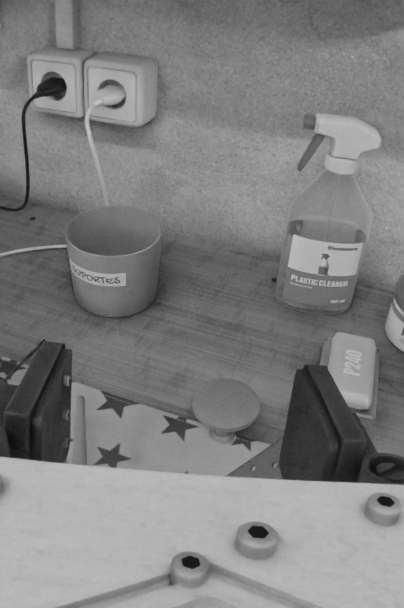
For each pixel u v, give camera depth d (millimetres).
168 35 692
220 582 57
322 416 124
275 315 709
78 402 532
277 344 668
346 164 604
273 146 733
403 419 587
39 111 766
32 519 64
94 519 65
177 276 758
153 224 700
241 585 58
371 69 634
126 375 616
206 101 728
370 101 656
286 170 746
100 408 572
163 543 62
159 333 671
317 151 716
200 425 563
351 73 645
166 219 854
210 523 67
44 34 745
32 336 653
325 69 653
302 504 72
